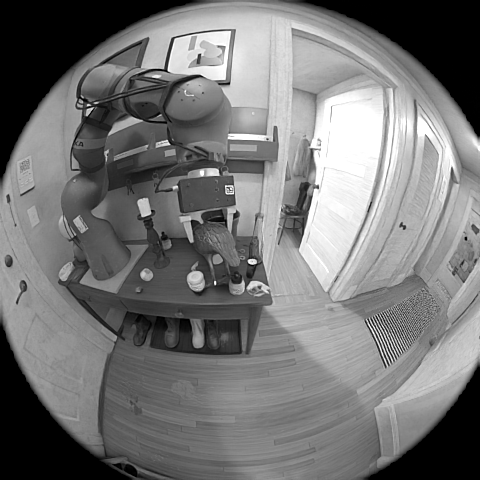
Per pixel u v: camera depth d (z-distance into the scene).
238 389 0.716
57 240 0.372
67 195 0.205
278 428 0.459
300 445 0.310
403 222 0.809
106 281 0.421
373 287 1.368
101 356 0.575
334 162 1.080
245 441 0.377
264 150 0.475
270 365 0.872
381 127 0.465
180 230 0.735
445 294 1.027
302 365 0.855
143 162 0.434
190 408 0.550
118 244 0.483
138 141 0.414
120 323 0.946
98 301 0.456
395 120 0.340
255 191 0.651
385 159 0.579
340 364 0.809
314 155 1.764
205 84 0.119
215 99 0.140
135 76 0.073
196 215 0.695
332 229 1.304
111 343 0.740
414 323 0.892
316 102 1.260
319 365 0.836
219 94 0.137
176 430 0.374
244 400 0.649
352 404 0.492
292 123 1.543
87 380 0.304
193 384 0.708
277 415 0.547
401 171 0.527
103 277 0.418
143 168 0.450
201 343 0.933
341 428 0.345
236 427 0.472
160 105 0.123
